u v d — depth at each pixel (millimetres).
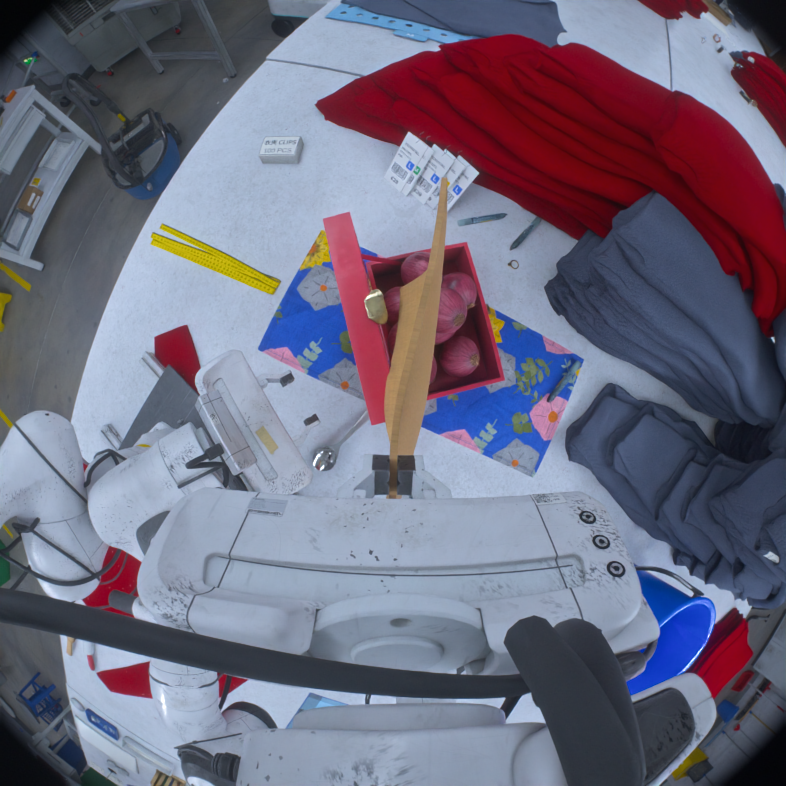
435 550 119
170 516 119
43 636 1503
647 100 298
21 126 779
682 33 688
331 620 85
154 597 80
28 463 237
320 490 660
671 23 687
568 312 629
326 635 89
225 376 400
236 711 376
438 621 85
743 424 619
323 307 658
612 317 536
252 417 401
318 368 659
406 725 53
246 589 100
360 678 51
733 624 634
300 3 1191
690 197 338
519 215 667
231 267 654
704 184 273
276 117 655
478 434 666
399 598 87
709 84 688
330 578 108
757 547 365
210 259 653
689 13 687
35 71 1088
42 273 1509
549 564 113
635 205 421
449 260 648
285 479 397
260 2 1529
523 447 668
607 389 658
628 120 316
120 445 614
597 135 380
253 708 396
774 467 388
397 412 187
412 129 552
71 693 638
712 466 576
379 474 179
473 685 59
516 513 136
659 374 626
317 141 657
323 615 89
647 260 428
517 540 122
